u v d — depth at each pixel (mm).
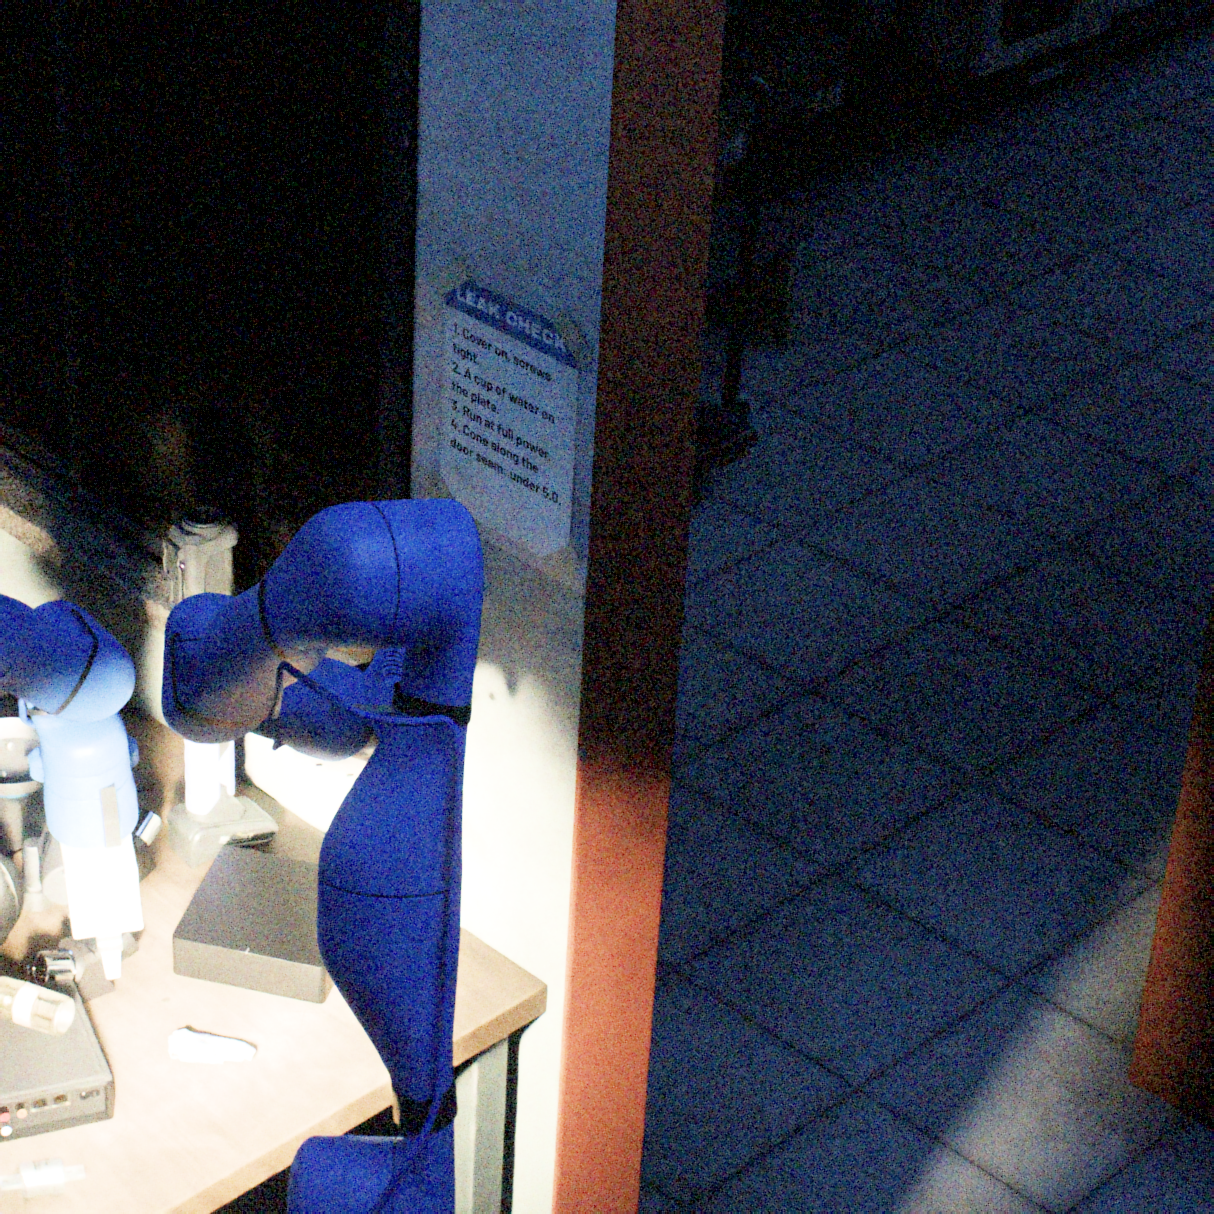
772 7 6495
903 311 5792
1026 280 5919
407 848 1929
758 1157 3786
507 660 2556
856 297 5838
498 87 2332
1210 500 5205
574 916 2613
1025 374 5584
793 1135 3822
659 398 2419
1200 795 3675
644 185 2306
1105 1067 3940
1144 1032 3871
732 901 4231
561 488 2430
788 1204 3714
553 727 2540
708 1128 3831
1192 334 5739
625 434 2406
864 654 4773
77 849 2530
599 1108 2760
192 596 2210
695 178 2345
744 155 6165
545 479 2441
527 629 2523
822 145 6250
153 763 2933
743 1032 3992
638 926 2689
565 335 2364
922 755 4541
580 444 2398
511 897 2662
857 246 6030
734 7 6615
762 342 5669
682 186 2338
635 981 2720
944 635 4824
